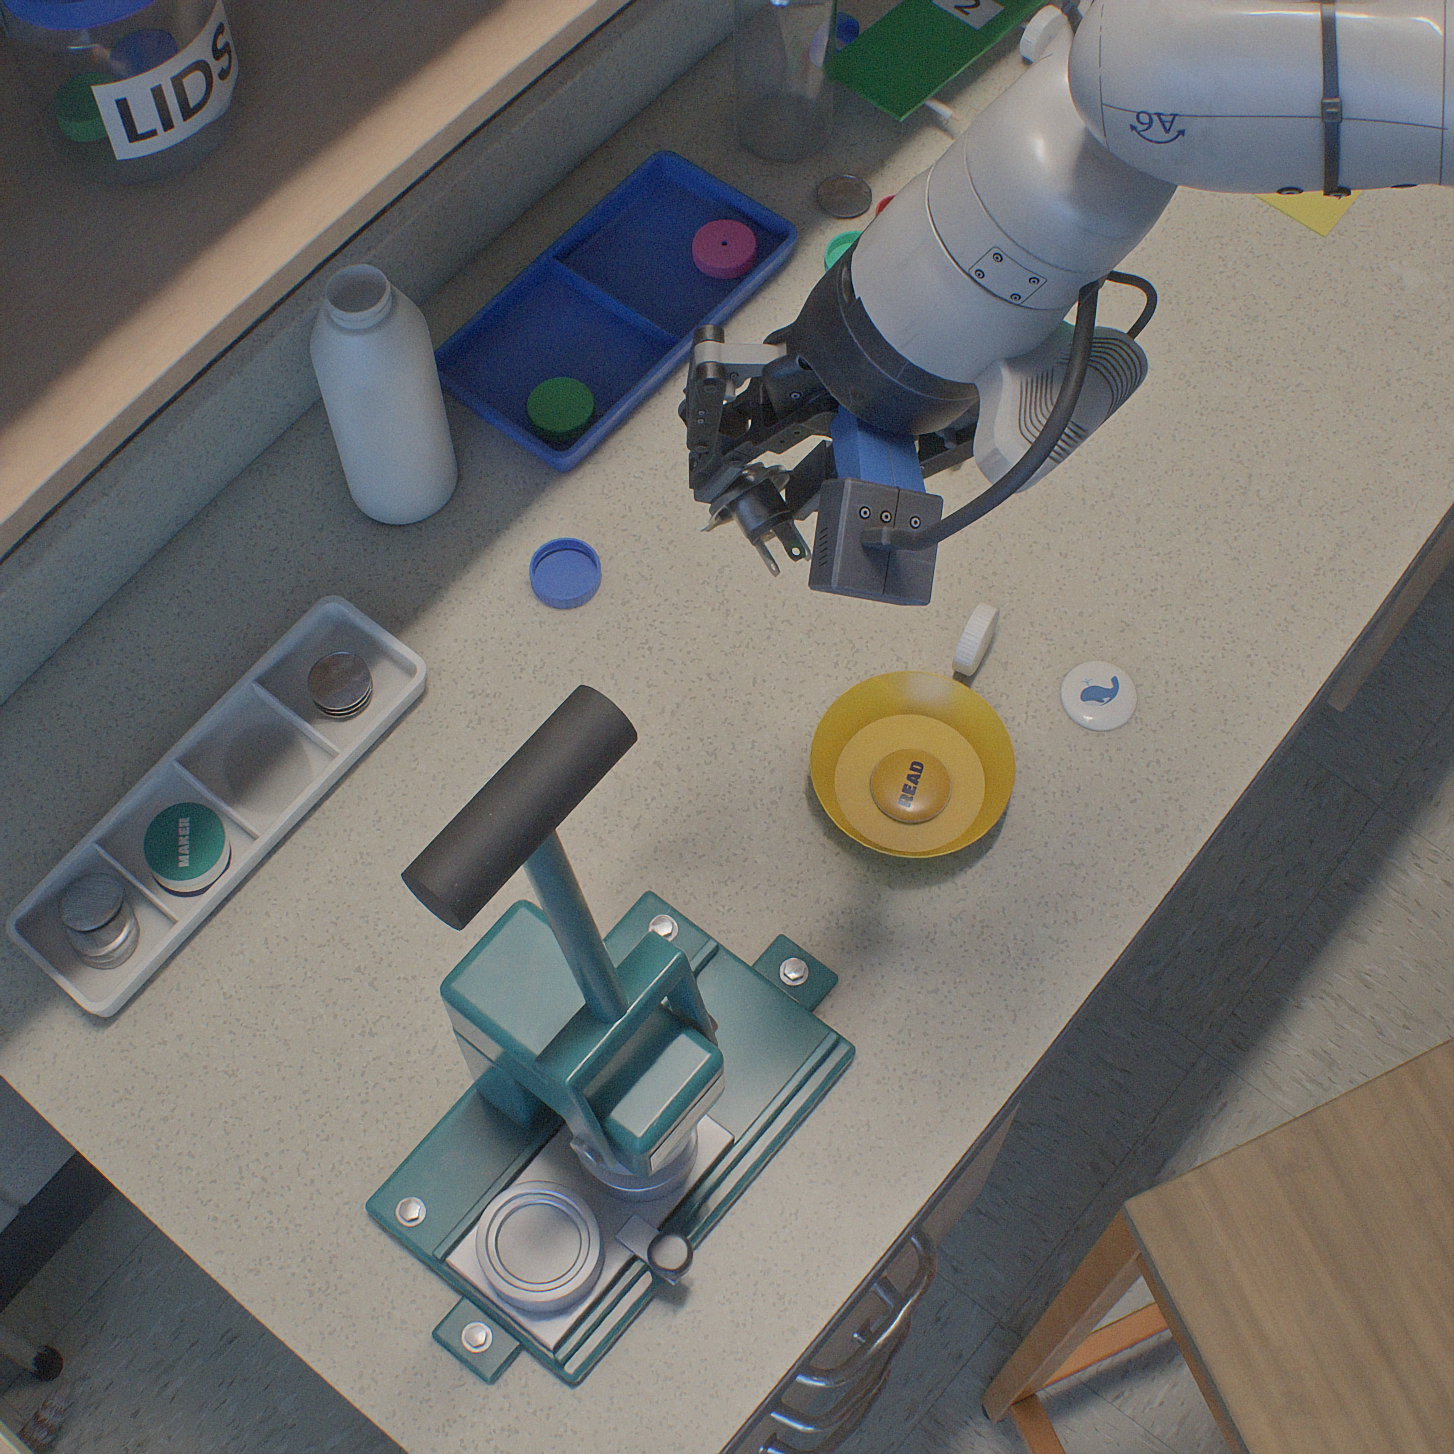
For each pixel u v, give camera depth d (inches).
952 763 44.76
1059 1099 70.60
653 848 44.10
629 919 42.81
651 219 51.50
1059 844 44.03
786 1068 41.37
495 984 35.65
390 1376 39.20
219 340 32.18
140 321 31.90
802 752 45.05
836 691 45.69
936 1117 41.44
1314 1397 39.08
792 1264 40.15
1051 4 55.08
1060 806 44.42
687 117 53.21
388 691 45.69
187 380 32.12
